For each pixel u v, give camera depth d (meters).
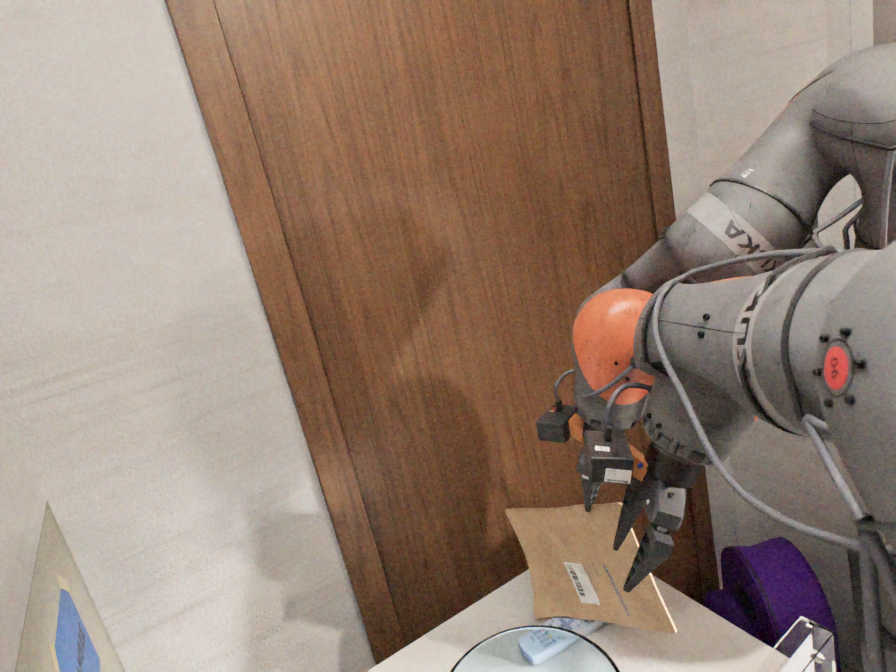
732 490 1.878
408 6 1.153
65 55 0.921
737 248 0.735
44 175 0.928
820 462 1.596
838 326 0.265
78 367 0.985
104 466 1.024
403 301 1.234
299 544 1.213
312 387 1.158
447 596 1.393
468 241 1.288
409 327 1.249
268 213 1.074
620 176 1.466
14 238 0.922
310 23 1.072
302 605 1.234
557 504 1.518
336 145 1.124
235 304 1.088
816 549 1.697
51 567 0.870
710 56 1.490
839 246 1.365
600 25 1.374
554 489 1.506
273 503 1.175
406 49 1.163
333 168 1.127
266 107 1.056
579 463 0.904
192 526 1.107
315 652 1.264
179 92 0.999
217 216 1.053
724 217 0.741
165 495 1.077
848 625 1.691
